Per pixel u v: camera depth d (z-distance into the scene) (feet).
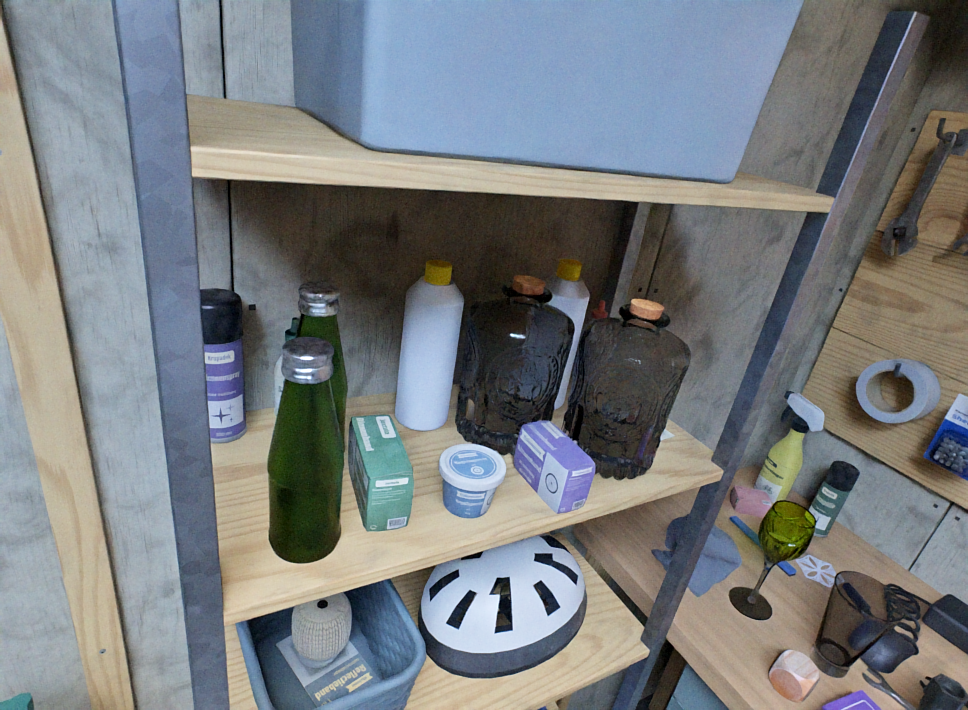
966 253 3.105
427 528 1.828
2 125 1.512
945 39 3.321
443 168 1.196
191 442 1.193
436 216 2.284
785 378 4.221
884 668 2.927
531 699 2.551
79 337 1.865
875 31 3.014
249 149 1.021
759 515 3.978
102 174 1.699
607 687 5.222
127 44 0.859
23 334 1.742
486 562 2.666
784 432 4.377
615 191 1.442
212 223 1.902
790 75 2.864
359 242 2.179
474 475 1.837
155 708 2.736
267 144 1.100
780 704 2.720
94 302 1.840
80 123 1.624
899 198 3.512
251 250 2.001
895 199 3.530
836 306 3.954
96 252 1.781
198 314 1.084
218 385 1.946
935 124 3.327
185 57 1.669
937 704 2.573
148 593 2.428
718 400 3.910
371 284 2.282
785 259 3.549
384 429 1.914
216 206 1.885
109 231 1.772
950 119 3.267
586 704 5.169
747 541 3.741
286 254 2.067
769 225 3.322
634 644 2.895
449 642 2.516
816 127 3.134
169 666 2.662
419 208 2.234
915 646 3.139
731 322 3.573
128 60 0.868
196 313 1.081
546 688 2.609
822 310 4.039
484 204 2.364
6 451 1.916
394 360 2.497
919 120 3.444
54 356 1.808
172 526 2.339
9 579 2.118
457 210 2.317
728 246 3.230
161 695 2.718
